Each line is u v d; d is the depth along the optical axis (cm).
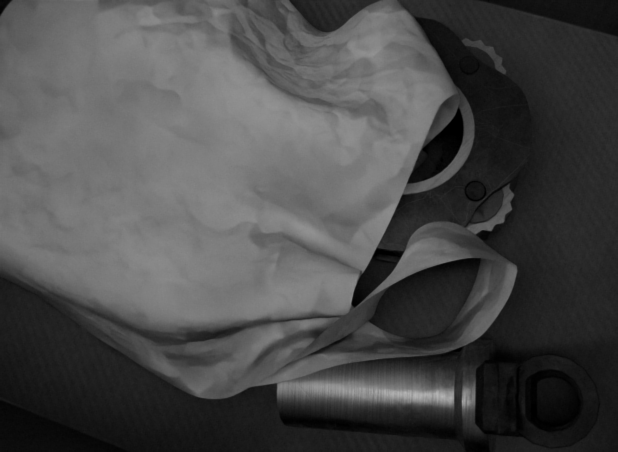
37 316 45.2
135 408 43.2
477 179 40.9
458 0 48.7
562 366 32.2
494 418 32.5
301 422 38.7
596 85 46.3
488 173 41.0
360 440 41.7
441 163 45.0
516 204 44.6
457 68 42.8
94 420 43.2
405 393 36.4
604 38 47.1
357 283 44.1
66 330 44.9
